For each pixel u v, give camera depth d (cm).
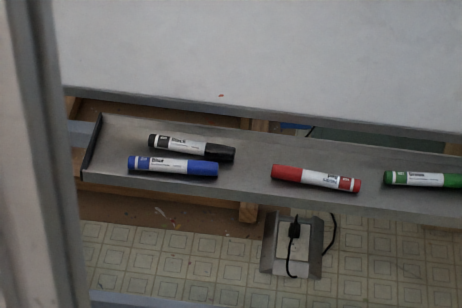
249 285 194.2
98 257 197.2
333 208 110.8
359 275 198.3
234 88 110.6
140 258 197.8
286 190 113.3
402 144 204.4
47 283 35.1
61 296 36.1
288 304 191.2
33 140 28.9
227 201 205.5
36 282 35.2
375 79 106.7
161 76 110.5
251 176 114.7
